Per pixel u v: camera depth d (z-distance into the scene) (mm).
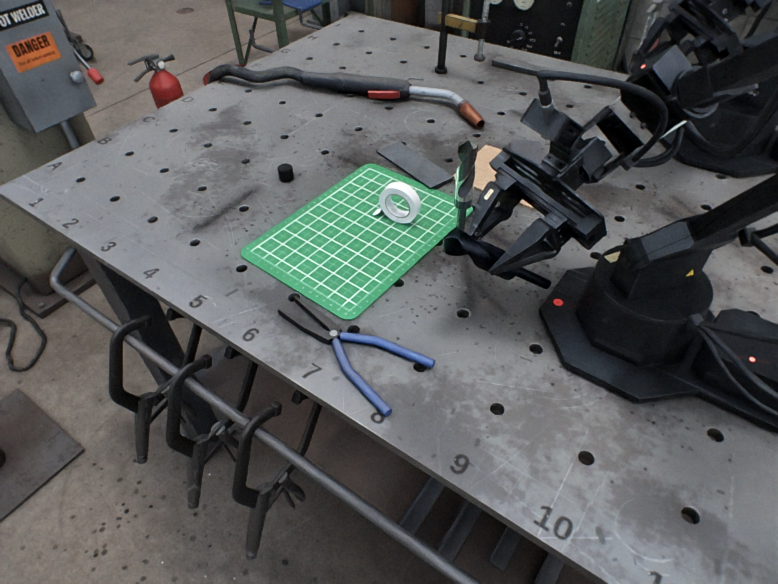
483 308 677
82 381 1659
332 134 994
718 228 460
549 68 1170
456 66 1190
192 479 789
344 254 753
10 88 1418
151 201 859
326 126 1015
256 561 1276
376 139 977
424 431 557
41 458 1467
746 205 429
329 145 966
